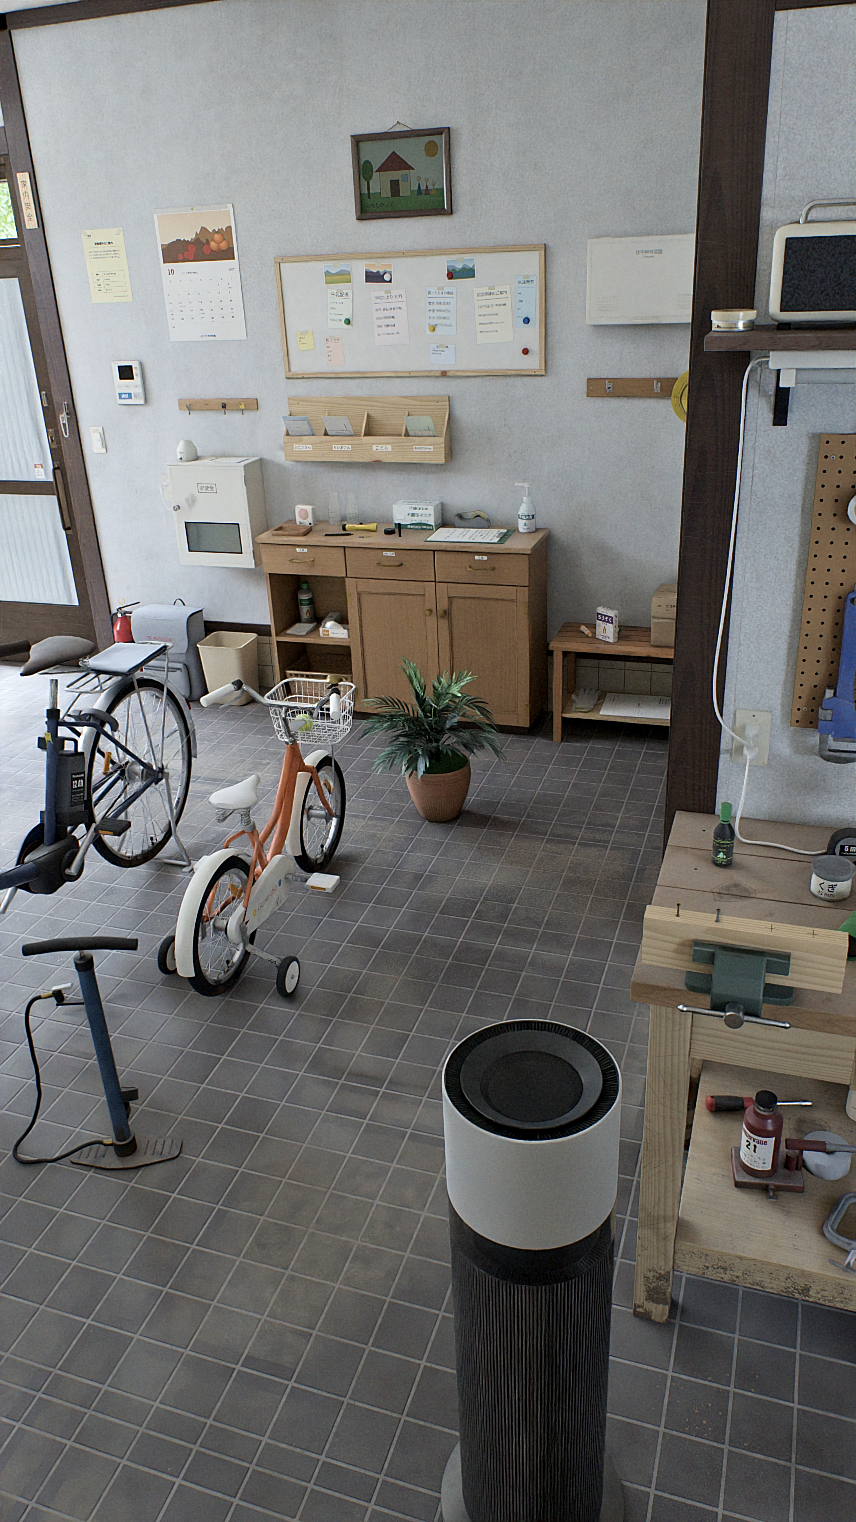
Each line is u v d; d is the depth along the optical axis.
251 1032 3.037
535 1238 1.416
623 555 4.569
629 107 3.867
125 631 5.394
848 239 1.650
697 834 2.206
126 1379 2.106
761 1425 1.965
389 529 4.639
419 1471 1.921
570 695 4.828
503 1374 1.551
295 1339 2.169
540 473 4.534
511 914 3.506
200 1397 2.066
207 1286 2.291
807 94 1.705
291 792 3.482
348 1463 1.940
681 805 2.299
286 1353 2.142
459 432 4.571
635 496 4.449
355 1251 2.355
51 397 5.140
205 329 4.734
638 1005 3.064
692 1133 2.305
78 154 4.585
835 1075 1.788
